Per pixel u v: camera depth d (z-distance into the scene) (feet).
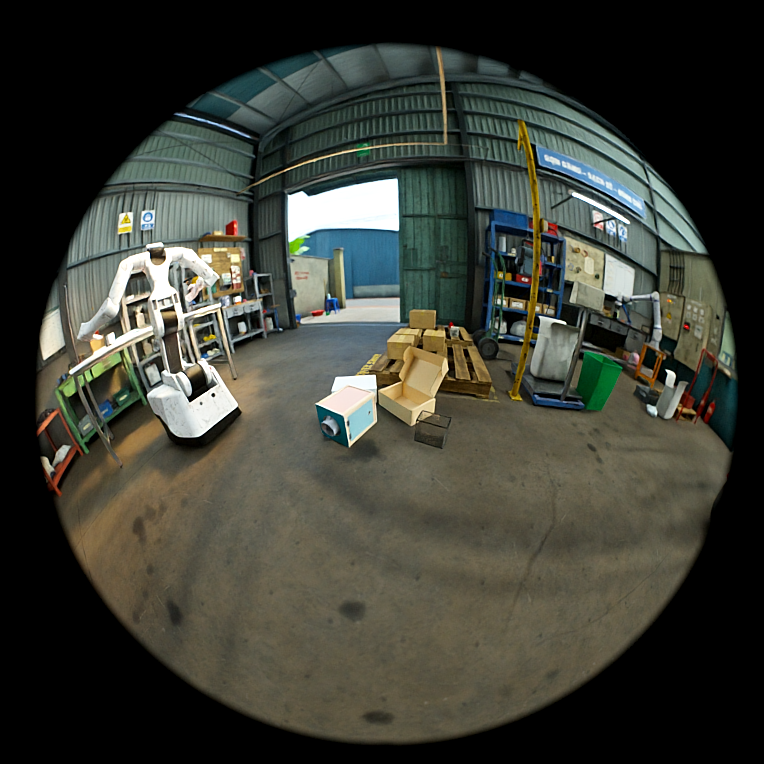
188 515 1.755
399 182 7.676
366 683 0.523
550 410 3.947
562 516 1.790
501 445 3.153
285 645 0.763
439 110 3.734
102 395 2.989
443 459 2.997
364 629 1.045
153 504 1.640
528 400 4.379
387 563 1.684
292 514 2.158
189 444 2.775
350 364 6.554
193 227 5.644
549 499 2.076
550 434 3.241
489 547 1.714
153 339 5.149
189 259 2.433
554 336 4.020
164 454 2.659
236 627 0.760
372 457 3.089
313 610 1.168
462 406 4.269
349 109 4.315
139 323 4.019
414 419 3.724
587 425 3.305
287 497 2.378
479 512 2.142
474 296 9.596
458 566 1.585
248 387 5.345
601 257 5.691
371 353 7.478
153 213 2.771
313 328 12.747
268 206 9.093
